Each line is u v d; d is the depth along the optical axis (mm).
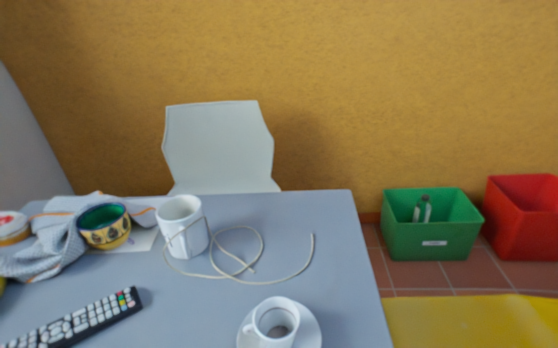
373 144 1511
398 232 1422
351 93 1385
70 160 1625
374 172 1593
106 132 1533
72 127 1526
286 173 1616
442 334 755
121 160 1613
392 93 1379
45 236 623
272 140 1211
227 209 742
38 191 1511
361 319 494
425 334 755
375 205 1702
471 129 1455
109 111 1475
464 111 1412
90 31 1297
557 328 751
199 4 1228
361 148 1524
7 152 1374
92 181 1689
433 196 1610
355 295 529
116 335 503
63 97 1449
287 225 680
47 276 599
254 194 784
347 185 1641
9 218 694
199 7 1234
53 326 501
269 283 557
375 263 1526
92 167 1642
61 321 507
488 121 1432
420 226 1397
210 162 1280
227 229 678
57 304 560
